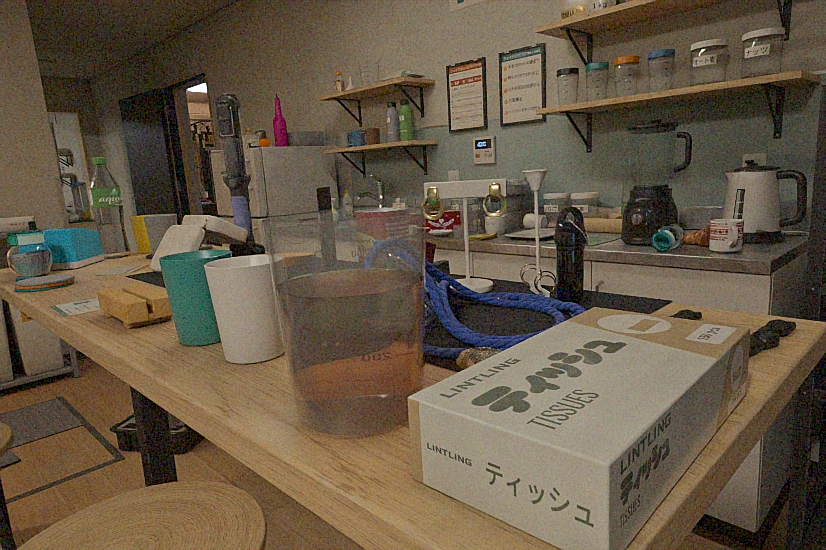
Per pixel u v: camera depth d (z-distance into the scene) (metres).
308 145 3.295
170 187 5.307
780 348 0.482
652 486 0.264
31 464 2.319
